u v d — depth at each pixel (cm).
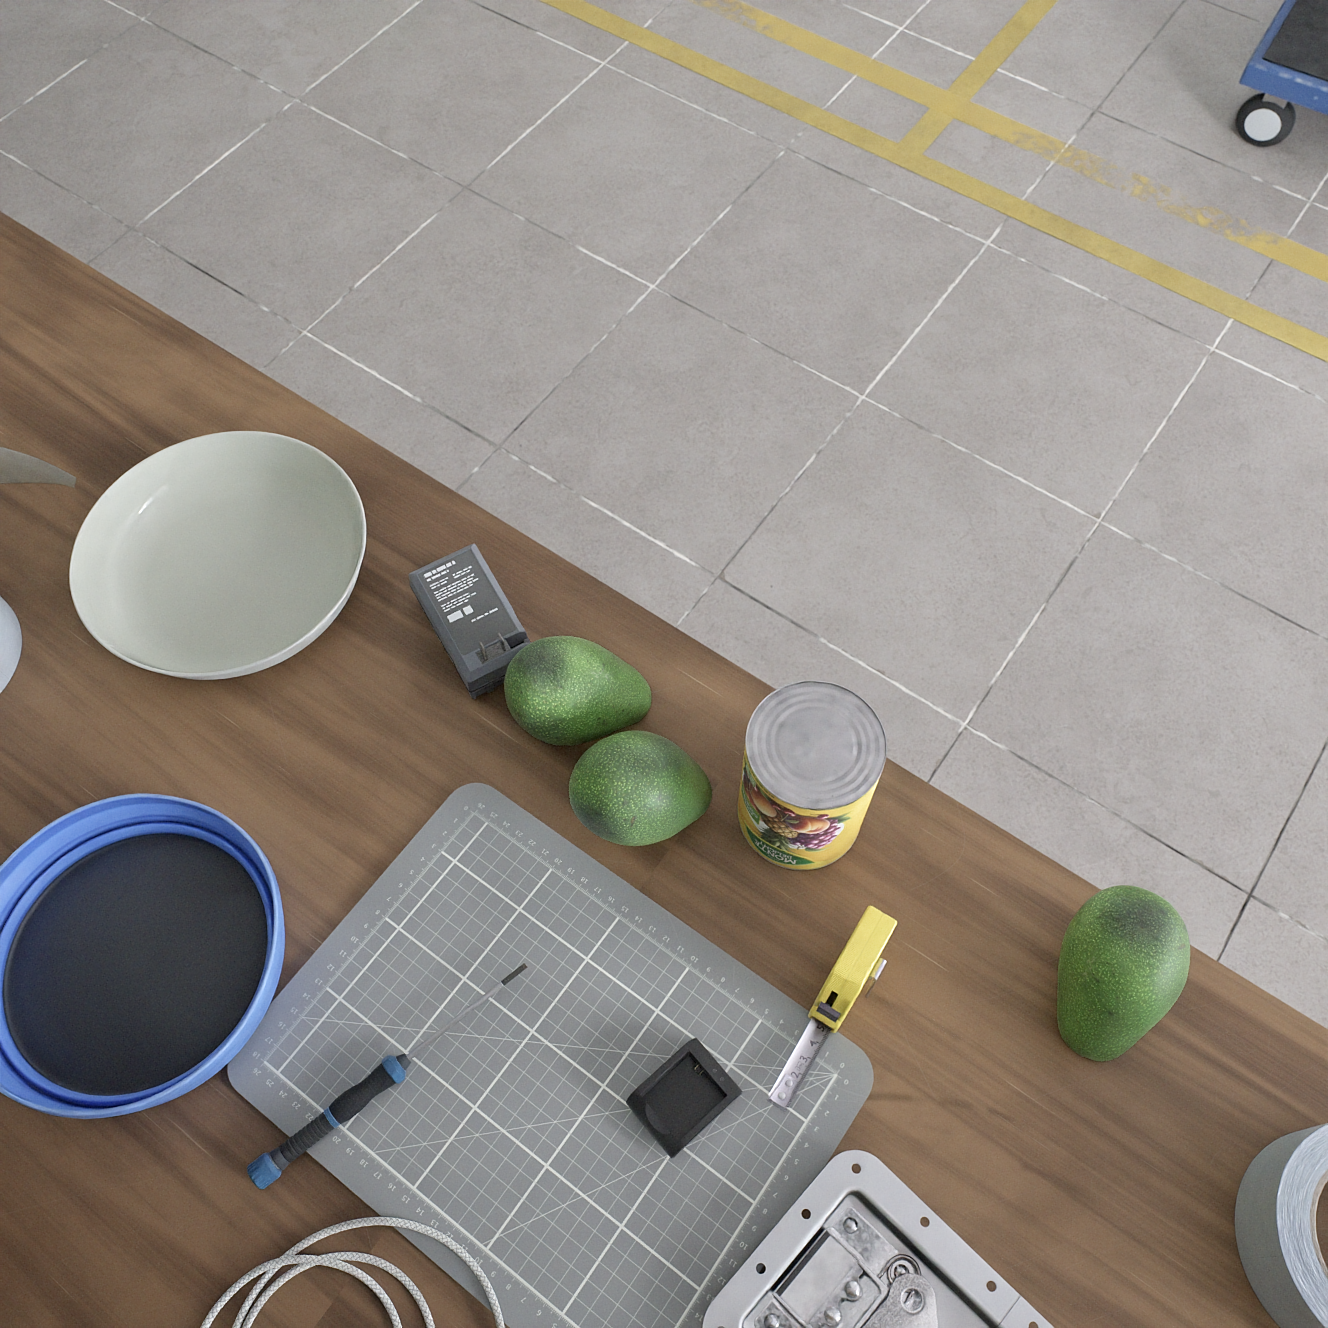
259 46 241.7
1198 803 165.7
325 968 69.9
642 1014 68.5
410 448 194.9
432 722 77.4
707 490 190.6
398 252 215.1
